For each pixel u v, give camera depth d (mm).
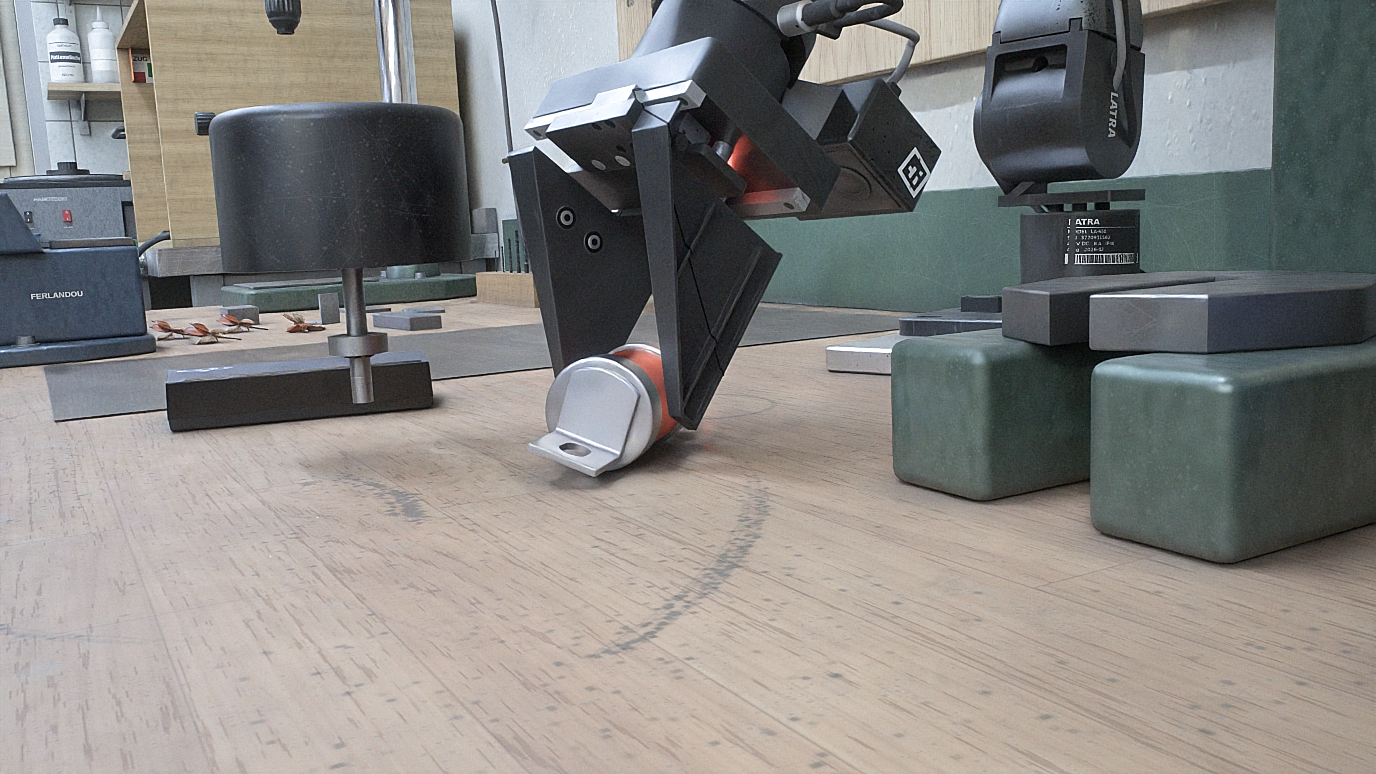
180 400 521
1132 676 206
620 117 379
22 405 641
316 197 389
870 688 206
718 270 400
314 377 540
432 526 335
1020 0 590
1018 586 258
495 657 230
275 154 388
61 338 894
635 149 377
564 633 242
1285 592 246
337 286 1399
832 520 321
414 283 1444
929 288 949
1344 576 255
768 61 417
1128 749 179
